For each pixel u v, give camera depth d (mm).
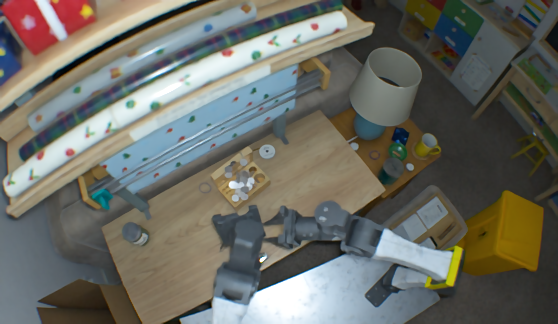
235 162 960
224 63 456
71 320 894
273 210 1044
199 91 458
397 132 1344
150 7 322
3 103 268
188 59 471
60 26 285
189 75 439
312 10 534
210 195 1063
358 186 1089
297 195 1070
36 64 285
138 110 421
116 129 419
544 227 1740
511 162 1999
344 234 603
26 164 361
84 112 419
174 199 1052
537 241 1116
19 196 381
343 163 1130
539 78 1475
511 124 2176
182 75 437
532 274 1579
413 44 2459
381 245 596
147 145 594
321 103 1262
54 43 299
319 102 1251
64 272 1107
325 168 1119
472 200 1853
